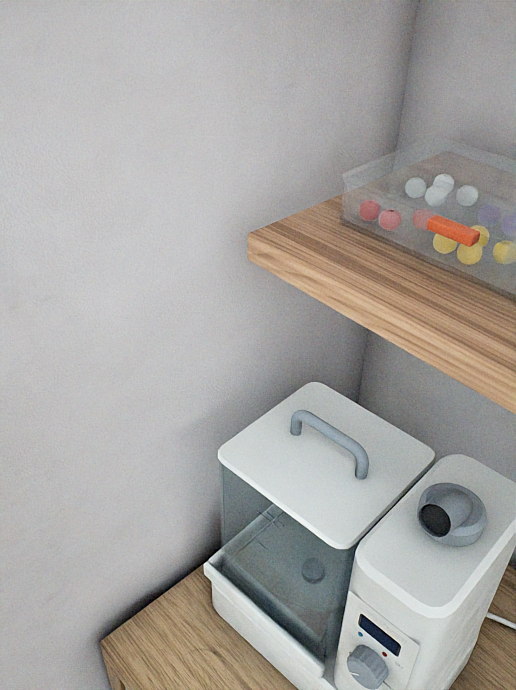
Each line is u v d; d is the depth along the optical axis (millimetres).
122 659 643
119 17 383
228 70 455
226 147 487
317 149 558
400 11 549
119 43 390
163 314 524
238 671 636
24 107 369
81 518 572
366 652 490
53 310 448
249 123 491
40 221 410
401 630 453
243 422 680
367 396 826
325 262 433
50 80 372
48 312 446
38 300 436
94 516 584
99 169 421
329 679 577
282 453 548
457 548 465
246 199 527
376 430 572
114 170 429
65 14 361
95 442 539
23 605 574
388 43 557
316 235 462
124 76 403
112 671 667
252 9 445
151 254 485
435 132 599
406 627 447
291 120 520
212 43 435
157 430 588
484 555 461
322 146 561
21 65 357
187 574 749
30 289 428
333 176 591
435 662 475
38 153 388
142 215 463
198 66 436
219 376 614
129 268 477
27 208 399
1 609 556
